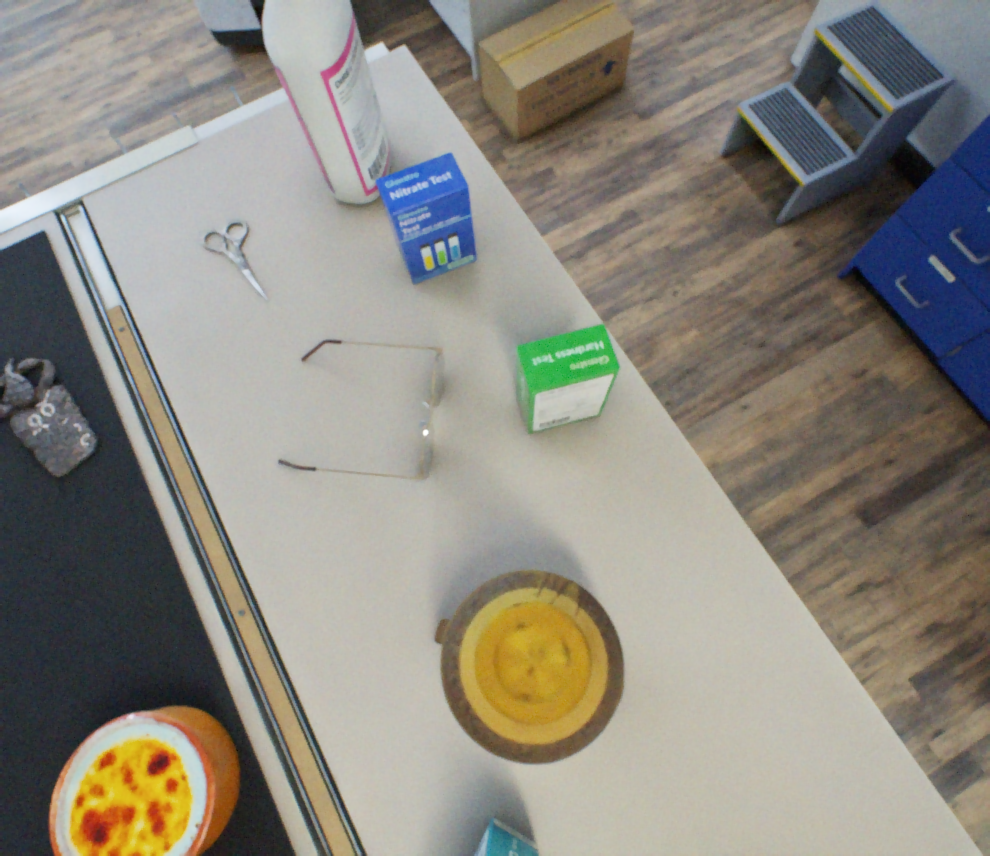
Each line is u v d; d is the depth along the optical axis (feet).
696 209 6.701
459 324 1.882
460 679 1.237
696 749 1.504
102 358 1.901
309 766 1.541
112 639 1.631
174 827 1.368
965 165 4.558
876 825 1.439
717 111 7.086
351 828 1.504
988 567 5.450
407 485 1.736
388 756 1.529
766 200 6.696
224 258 1.992
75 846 1.365
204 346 1.898
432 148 2.088
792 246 6.511
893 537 5.564
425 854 1.462
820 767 1.480
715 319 6.294
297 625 1.634
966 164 4.548
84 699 1.589
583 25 6.543
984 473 5.701
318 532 1.707
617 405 1.781
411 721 1.551
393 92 2.170
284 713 1.580
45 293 1.966
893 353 6.097
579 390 1.502
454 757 1.522
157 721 1.422
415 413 1.801
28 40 7.908
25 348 1.909
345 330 1.893
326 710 1.568
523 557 1.662
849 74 6.683
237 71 7.592
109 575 1.683
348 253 1.977
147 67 7.678
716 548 1.647
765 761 1.489
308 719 1.607
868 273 5.896
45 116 7.509
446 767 1.516
